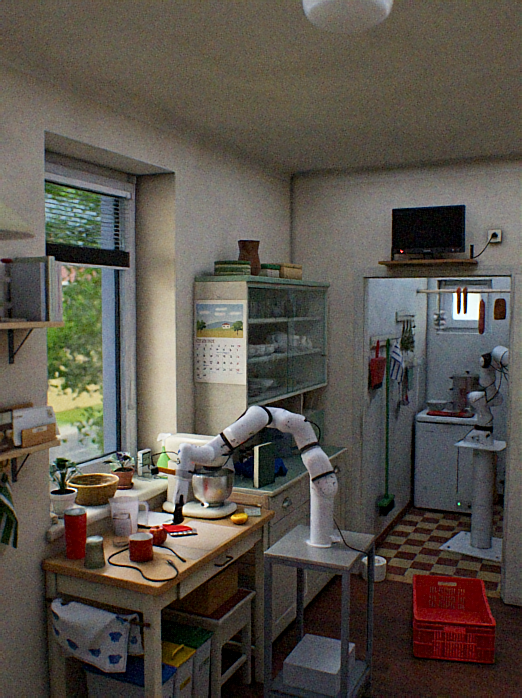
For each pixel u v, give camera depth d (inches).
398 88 108.98
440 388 251.60
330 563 102.92
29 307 90.65
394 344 209.05
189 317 135.69
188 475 106.18
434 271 165.07
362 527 178.76
